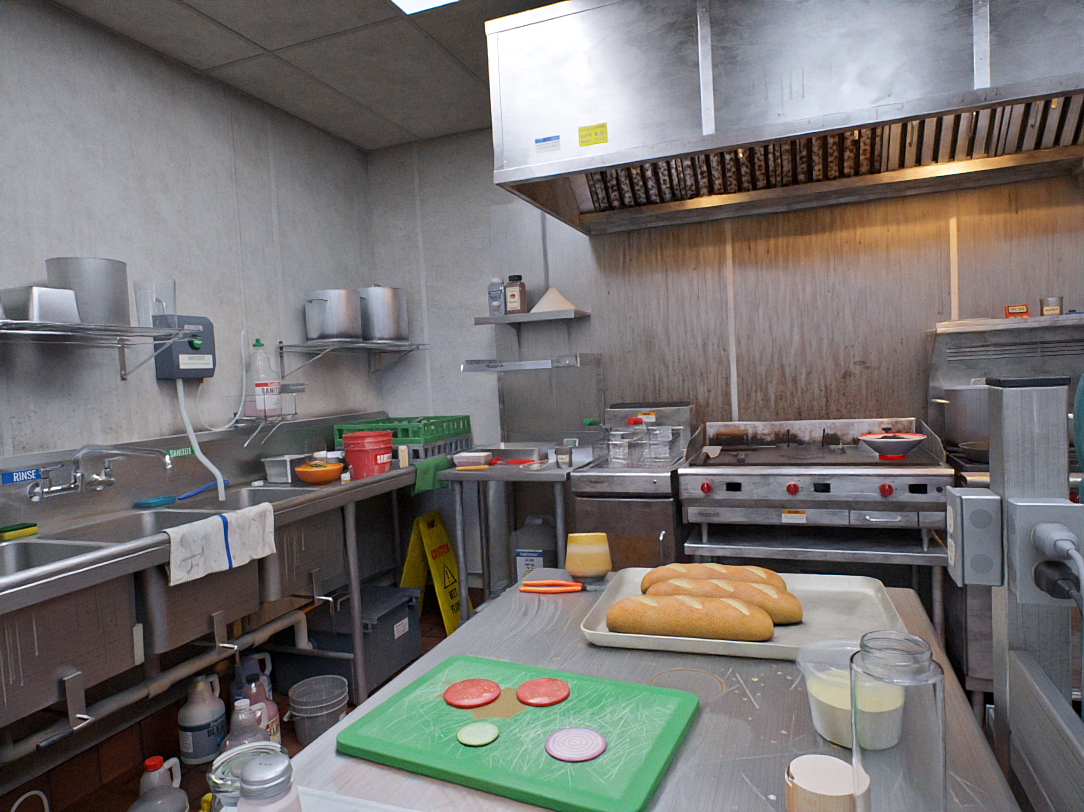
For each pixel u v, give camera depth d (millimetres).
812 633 1014
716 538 2719
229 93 2933
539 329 3559
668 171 2979
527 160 2345
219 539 1941
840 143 2744
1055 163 2593
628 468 2850
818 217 3052
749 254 3166
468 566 3803
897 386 2985
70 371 2260
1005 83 1845
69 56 2289
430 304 3778
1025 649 735
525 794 651
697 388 3291
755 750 720
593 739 727
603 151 2249
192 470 2647
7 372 2081
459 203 3674
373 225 3874
